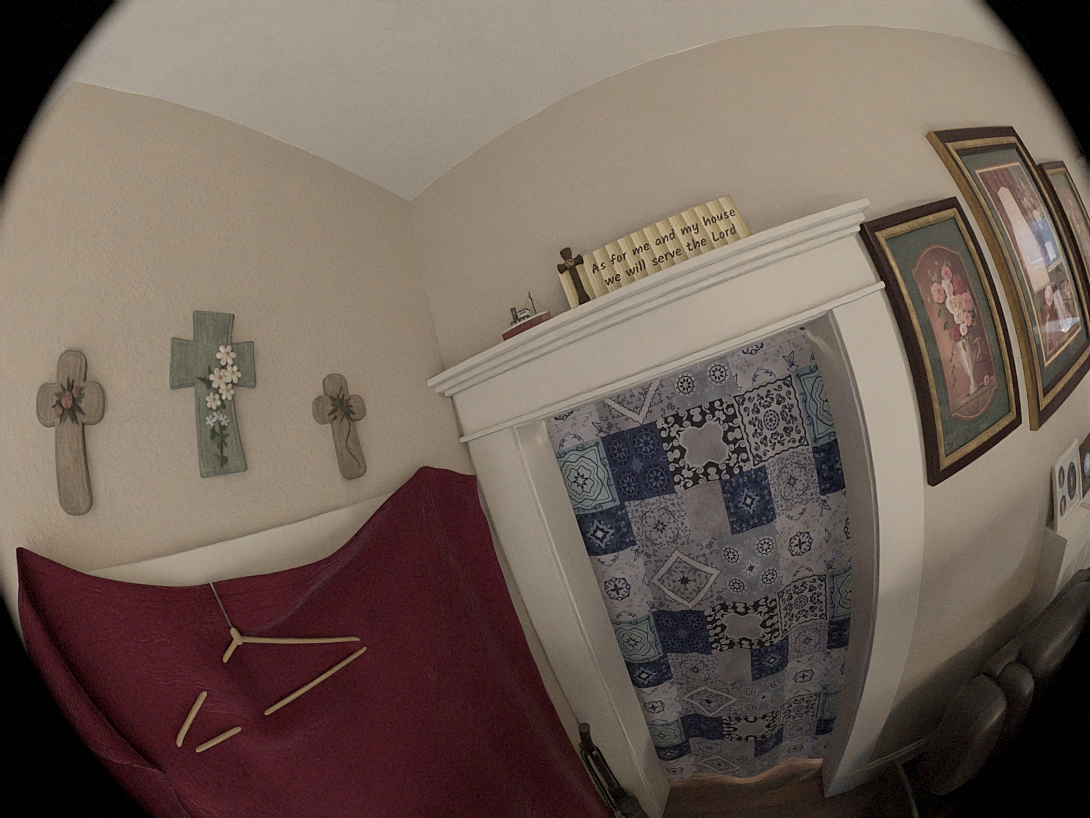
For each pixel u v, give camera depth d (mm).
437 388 838
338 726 262
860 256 448
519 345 731
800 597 710
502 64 569
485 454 829
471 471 860
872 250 432
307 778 153
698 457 848
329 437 527
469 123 744
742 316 573
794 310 526
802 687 647
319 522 434
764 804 409
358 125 596
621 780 661
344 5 254
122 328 192
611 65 629
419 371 810
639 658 885
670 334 635
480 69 567
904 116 309
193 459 283
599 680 708
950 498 350
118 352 185
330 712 266
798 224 458
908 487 406
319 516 438
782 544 734
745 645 735
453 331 889
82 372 118
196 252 323
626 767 658
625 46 561
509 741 490
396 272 833
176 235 280
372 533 503
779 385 752
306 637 315
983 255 254
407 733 343
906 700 273
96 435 137
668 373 662
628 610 904
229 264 390
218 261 368
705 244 571
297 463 451
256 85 316
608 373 691
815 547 696
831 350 546
